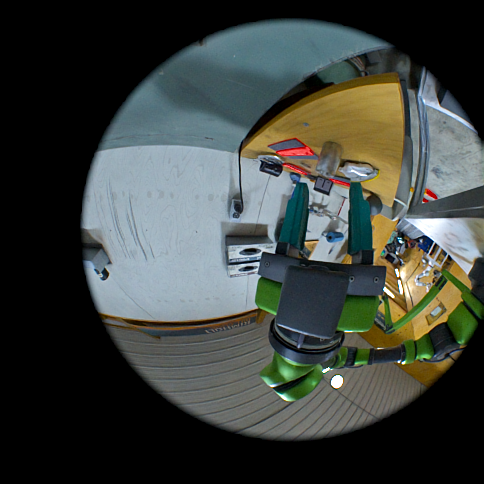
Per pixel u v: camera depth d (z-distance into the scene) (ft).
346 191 2.422
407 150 0.494
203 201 1.116
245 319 3.709
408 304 4.507
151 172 0.383
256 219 1.813
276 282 0.230
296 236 0.289
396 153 0.165
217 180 1.114
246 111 0.195
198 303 1.706
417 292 4.245
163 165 0.483
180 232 1.023
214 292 1.926
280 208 2.006
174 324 1.574
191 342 1.870
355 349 0.440
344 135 0.247
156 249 0.749
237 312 2.995
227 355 2.417
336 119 0.182
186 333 1.650
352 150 0.320
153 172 0.408
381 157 0.243
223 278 1.933
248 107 0.173
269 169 1.056
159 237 0.764
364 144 0.236
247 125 0.302
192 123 0.189
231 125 0.292
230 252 1.509
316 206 2.603
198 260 1.398
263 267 0.252
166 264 0.939
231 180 1.240
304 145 0.452
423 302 0.383
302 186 0.342
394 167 0.237
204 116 0.170
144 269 0.556
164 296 0.940
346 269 0.186
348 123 0.176
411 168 0.542
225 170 1.113
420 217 0.449
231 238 1.602
